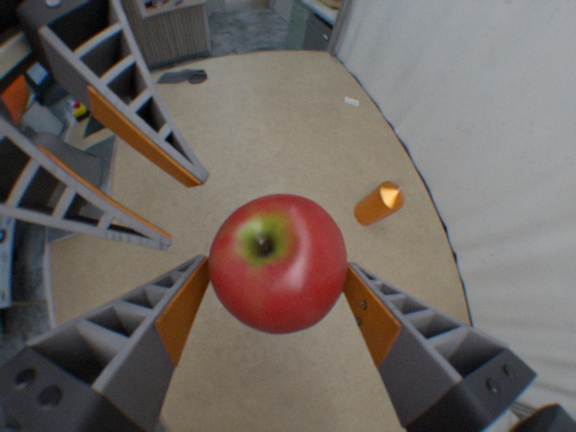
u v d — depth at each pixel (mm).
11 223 520
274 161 520
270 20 2575
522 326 242
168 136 55
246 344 354
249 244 77
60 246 325
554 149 161
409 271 465
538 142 194
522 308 251
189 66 638
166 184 452
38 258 808
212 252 77
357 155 571
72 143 440
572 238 139
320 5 1020
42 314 659
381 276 450
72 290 297
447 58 340
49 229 316
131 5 885
